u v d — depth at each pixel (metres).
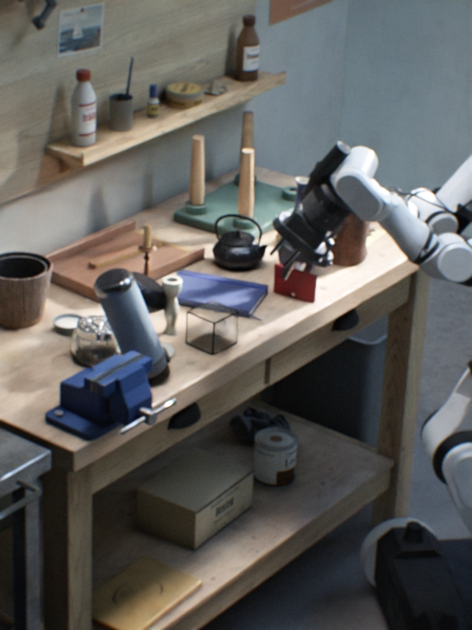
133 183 4.352
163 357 3.599
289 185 4.591
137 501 4.259
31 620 3.478
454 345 5.753
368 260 4.194
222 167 4.638
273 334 3.834
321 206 3.537
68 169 4.065
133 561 4.163
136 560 4.136
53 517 3.527
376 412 4.934
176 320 3.802
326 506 4.407
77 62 4.019
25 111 3.927
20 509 3.366
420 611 4.121
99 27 4.042
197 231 4.308
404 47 6.210
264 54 4.639
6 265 3.850
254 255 4.101
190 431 3.782
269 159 4.806
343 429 4.944
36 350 3.727
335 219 3.550
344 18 4.897
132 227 4.273
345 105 6.446
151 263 4.115
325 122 4.978
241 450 4.633
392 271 4.174
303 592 4.501
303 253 3.614
